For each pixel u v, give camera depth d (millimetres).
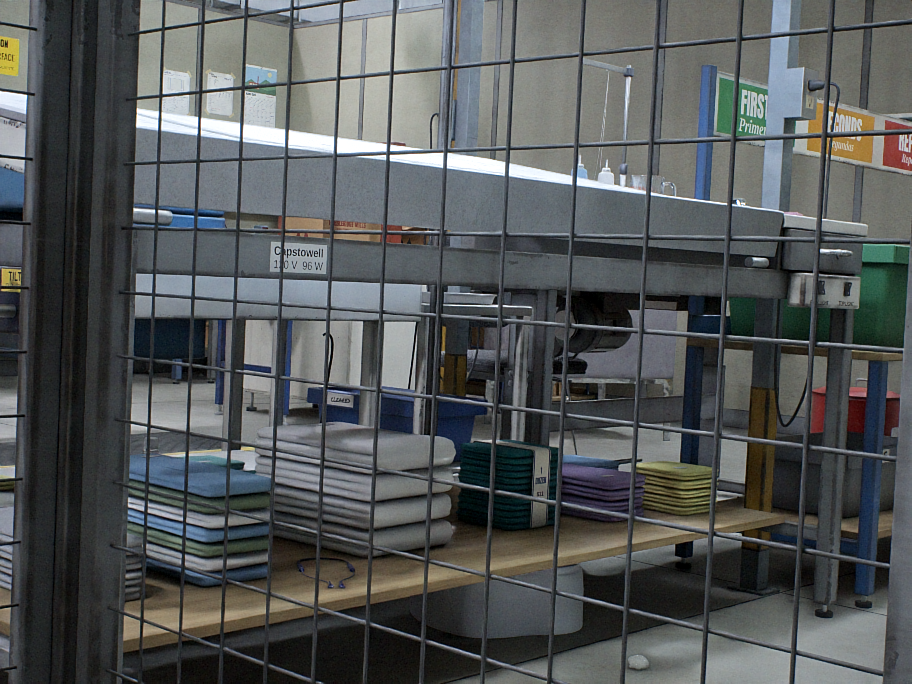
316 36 9477
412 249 2017
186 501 997
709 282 2608
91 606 1065
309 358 6510
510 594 2758
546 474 2809
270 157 930
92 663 1065
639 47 719
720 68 7232
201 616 1973
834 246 2918
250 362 6821
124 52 1049
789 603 3182
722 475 5319
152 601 2047
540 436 3617
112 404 1062
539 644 2720
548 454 2809
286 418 6619
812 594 3289
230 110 9293
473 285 2120
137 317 2840
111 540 1070
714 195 7260
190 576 2166
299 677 911
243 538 2214
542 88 8076
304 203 1857
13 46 8103
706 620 688
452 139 4081
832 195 6788
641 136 7585
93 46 1057
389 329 6485
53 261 1058
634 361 6306
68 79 1057
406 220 2004
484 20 8393
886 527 3306
